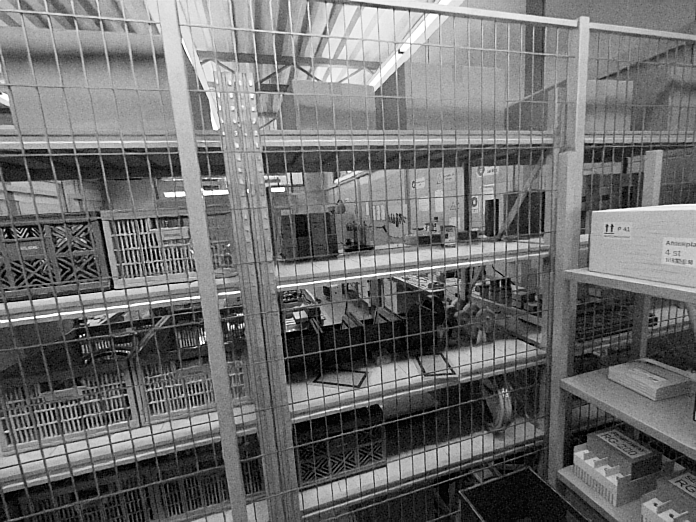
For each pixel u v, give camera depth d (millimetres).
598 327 1454
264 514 1122
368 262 1170
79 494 1242
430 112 1239
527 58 2848
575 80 1134
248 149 922
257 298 986
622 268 998
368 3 904
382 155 1481
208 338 894
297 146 967
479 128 1312
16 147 779
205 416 1074
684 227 839
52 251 907
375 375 1266
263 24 3878
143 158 1147
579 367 1562
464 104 1278
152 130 852
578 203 1199
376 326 1402
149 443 959
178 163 1334
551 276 1302
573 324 1275
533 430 1441
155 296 909
